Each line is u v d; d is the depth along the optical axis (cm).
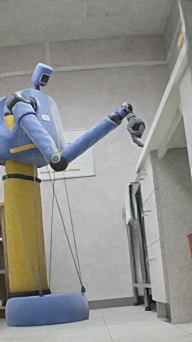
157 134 210.2
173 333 186.4
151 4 416.1
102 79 464.6
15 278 309.3
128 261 436.0
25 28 435.9
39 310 286.3
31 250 321.1
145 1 410.3
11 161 323.5
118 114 285.0
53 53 467.0
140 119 281.0
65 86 461.5
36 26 435.0
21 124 301.9
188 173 233.4
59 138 330.0
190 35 46.0
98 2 405.0
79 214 441.0
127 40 473.4
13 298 301.4
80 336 209.3
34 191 334.4
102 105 460.0
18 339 215.1
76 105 458.7
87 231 438.7
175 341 162.6
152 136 212.6
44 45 468.1
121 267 434.8
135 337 186.9
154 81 467.0
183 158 234.6
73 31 453.2
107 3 408.1
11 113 329.1
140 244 342.1
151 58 471.2
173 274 224.8
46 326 278.8
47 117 323.6
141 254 341.0
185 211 230.2
